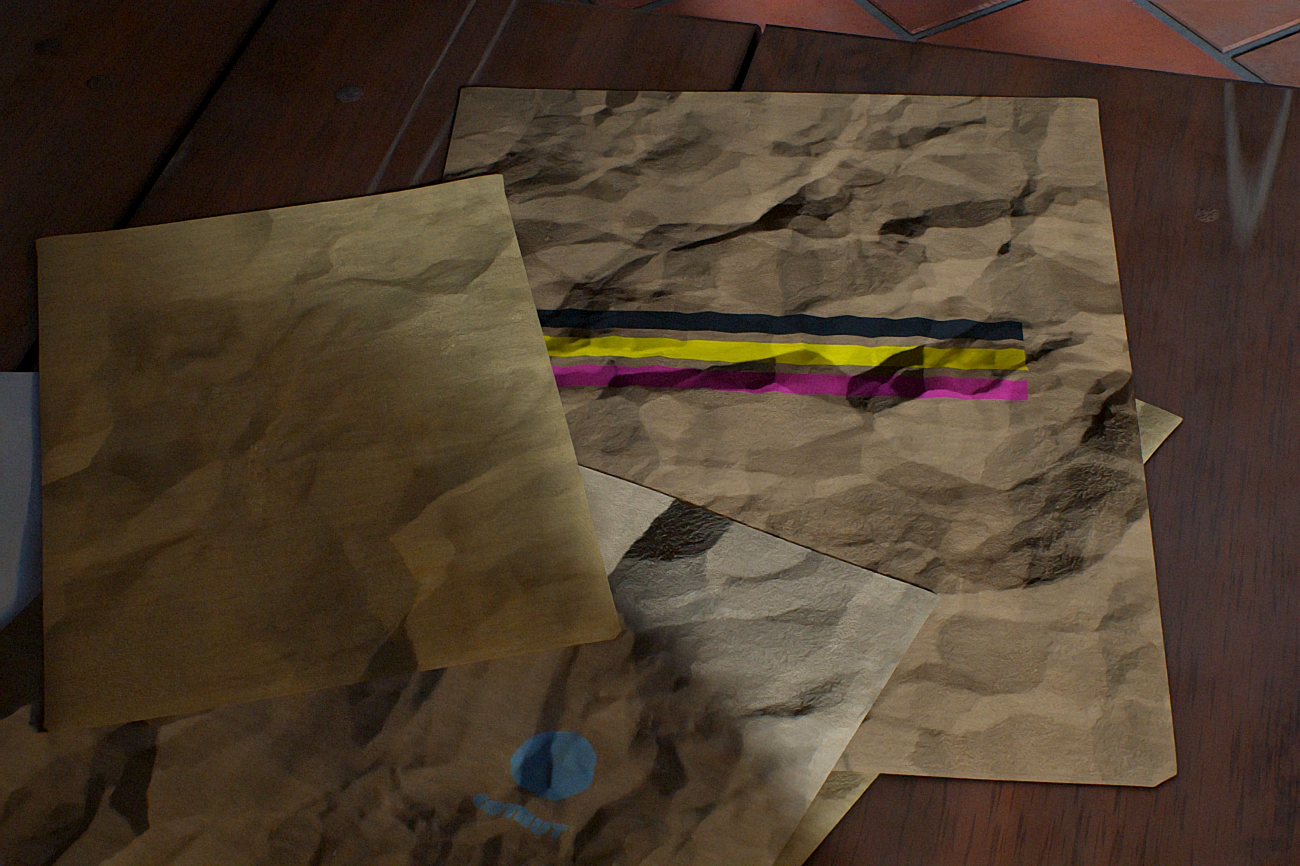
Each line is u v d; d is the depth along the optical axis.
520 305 0.818
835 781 0.667
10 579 0.730
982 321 0.811
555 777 0.666
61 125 0.908
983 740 0.677
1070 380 0.788
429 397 0.783
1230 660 0.700
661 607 0.712
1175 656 0.701
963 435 0.769
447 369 0.794
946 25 2.382
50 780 0.670
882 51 0.935
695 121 0.901
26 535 0.745
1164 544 0.735
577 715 0.682
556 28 0.952
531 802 0.660
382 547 0.732
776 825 0.653
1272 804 0.661
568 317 0.816
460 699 0.688
